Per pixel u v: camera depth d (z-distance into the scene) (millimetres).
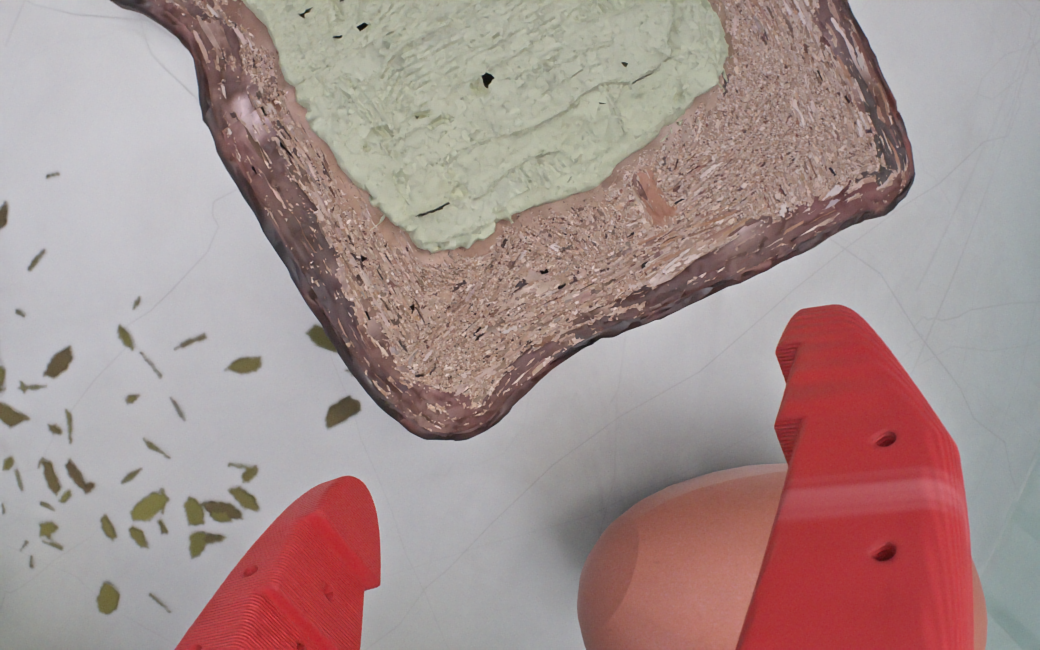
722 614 114
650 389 155
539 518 157
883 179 140
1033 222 164
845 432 57
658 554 122
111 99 127
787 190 137
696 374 156
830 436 58
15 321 132
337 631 79
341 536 83
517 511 156
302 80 118
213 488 145
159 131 130
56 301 133
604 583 125
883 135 138
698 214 135
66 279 132
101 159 129
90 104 127
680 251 136
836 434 58
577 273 134
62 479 140
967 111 155
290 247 124
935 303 163
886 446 54
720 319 155
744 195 136
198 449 143
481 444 152
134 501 143
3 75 122
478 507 154
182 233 135
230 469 145
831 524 51
